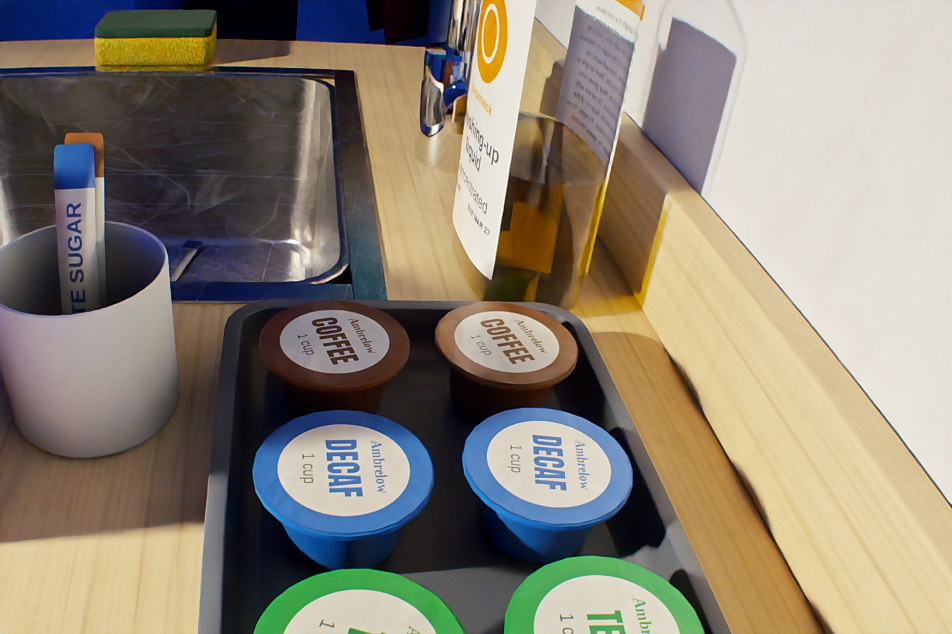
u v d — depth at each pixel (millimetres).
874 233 258
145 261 289
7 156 602
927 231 232
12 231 633
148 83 601
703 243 337
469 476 245
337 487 234
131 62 607
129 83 597
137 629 218
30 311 285
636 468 274
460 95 450
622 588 216
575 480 249
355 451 247
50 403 252
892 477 224
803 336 283
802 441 266
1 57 610
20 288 276
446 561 254
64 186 263
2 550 230
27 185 621
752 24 328
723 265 321
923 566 204
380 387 292
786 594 261
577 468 254
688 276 350
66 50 635
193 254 654
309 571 243
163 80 602
